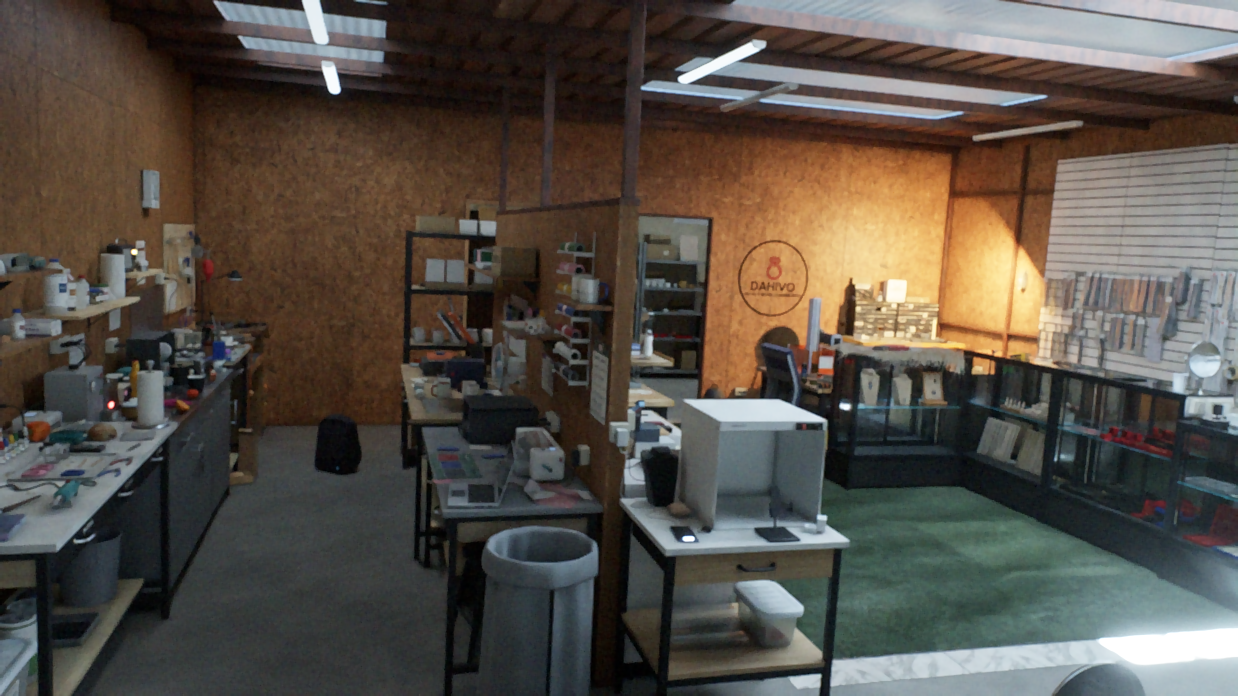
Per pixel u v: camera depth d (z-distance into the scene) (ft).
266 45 20.636
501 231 21.196
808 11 15.131
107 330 16.802
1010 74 18.486
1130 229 23.692
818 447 10.847
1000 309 28.645
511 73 21.863
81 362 14.130
